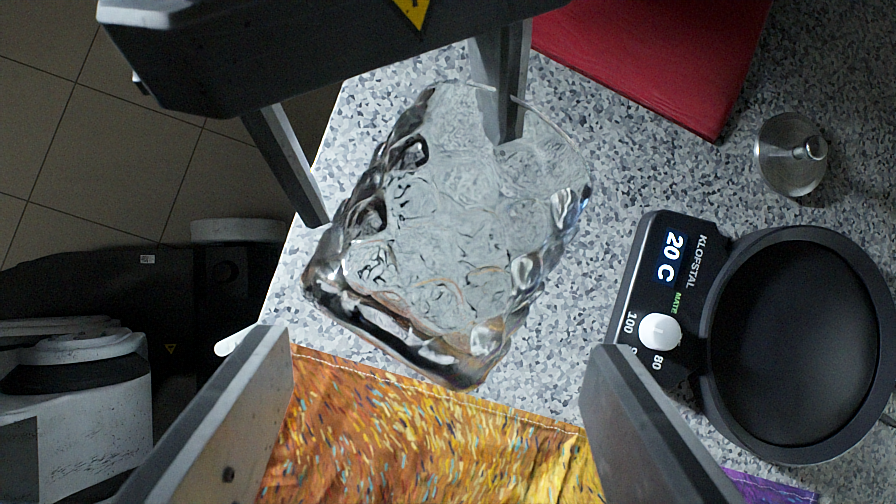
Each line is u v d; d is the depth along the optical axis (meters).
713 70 0.348
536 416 0.321
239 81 0.100
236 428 0.083
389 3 0.099
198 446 0.071
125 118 1.092
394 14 0.102
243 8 0.090
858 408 0.357
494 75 0.146
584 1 0.331
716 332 0.332
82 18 1.079
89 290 0.920
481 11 0.109
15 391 0.470
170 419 0.942
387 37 0.105
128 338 0.584
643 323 0.315
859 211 0.378
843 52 0.379
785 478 0.359
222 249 0.928
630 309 0.318
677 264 0.324
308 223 0.161
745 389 0.335
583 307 0.330
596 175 0.334
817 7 0.375
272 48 0.097
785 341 0.343
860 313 0.356
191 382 0.951
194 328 0.954
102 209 1.079
